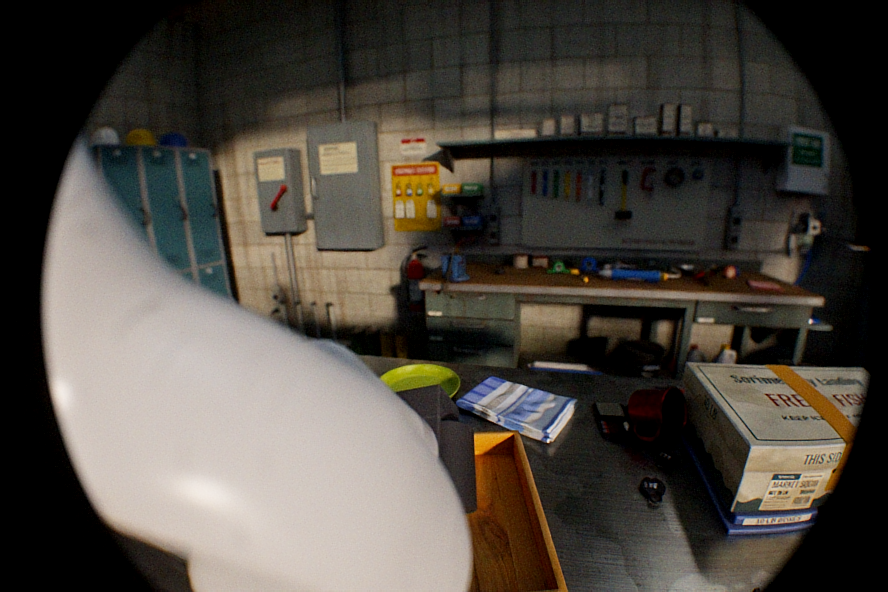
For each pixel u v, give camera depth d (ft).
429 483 0.441
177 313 0.309
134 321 0.272
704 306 5.956
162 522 0.230
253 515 0.260
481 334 7.038
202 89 9.288
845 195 6.487
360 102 8.450
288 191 8.902
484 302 6.846
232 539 0.250
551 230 8.228
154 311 0.292
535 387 2.945
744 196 7.123
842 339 7.277
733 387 1.885
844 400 1.619
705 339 8.111
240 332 0.339
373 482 0.339
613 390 2.860
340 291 9.979
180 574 3.905
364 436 0.355
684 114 6.575
